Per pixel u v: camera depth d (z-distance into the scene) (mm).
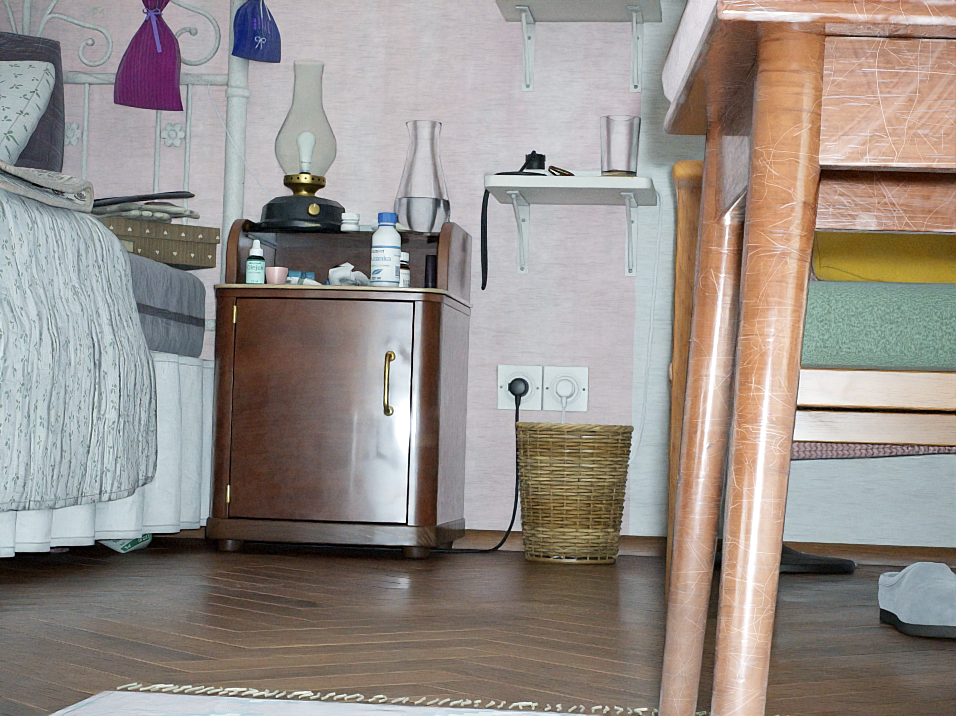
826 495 3498
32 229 2519
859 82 887
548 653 1874
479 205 3602
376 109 3634
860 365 2474
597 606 2425
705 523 1147
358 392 3197
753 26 875
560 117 3589
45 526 2586
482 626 2122
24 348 2416
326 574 2826
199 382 3303
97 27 3658
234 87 3601
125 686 1524
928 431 2980
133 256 3157
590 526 3229
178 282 3365
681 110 1102
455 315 3381
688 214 2553
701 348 1144
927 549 3461
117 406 2773
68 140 3658
